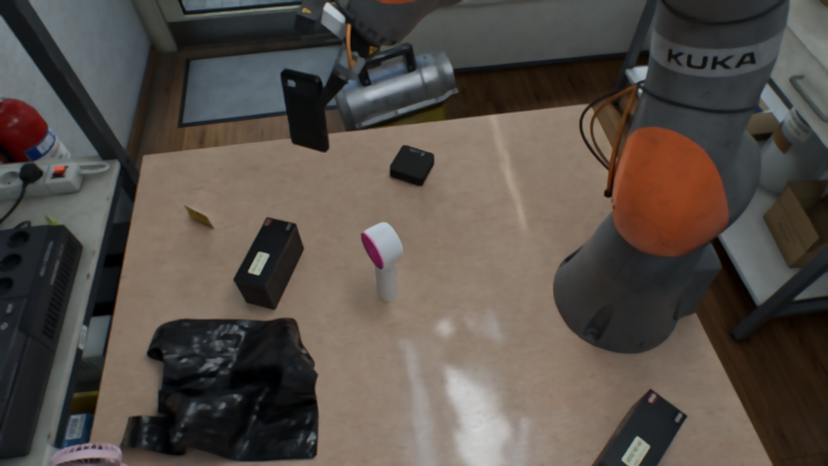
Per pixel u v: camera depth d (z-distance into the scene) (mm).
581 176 1258
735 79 598
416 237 1162
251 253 1030
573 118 1371
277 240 1047
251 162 1292
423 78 2117
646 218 707
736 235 1827
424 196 1227
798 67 1405
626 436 829
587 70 2658
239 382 960
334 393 967
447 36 2428
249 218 1195
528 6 2362
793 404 1704
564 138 1330
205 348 991
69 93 1095
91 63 2061
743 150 711
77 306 1033
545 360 999
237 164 1289
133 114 2386
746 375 1759
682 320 1044
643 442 824
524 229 1172
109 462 770
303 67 2679
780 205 1779
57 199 1186
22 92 1617
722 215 700
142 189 1246
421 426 932
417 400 958
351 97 2102
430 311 1059
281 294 1073
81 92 1117
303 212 1204
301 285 1096
